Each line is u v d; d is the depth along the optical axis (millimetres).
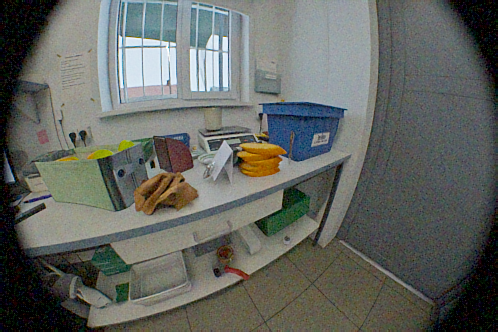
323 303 546
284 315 513
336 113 563
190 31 742
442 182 381
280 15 850
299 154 544
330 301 548
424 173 464
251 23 802
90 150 306
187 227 283
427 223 439
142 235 216
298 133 507
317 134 561
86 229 166
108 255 432
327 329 404
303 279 716
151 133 718
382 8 401
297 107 454
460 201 296
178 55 758
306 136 520
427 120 421
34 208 136
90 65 404
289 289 661
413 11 291
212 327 442
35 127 286
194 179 412
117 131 600
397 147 584
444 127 353
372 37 448
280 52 975
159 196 267
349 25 490
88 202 223
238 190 360
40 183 209
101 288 347
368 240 773
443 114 346
